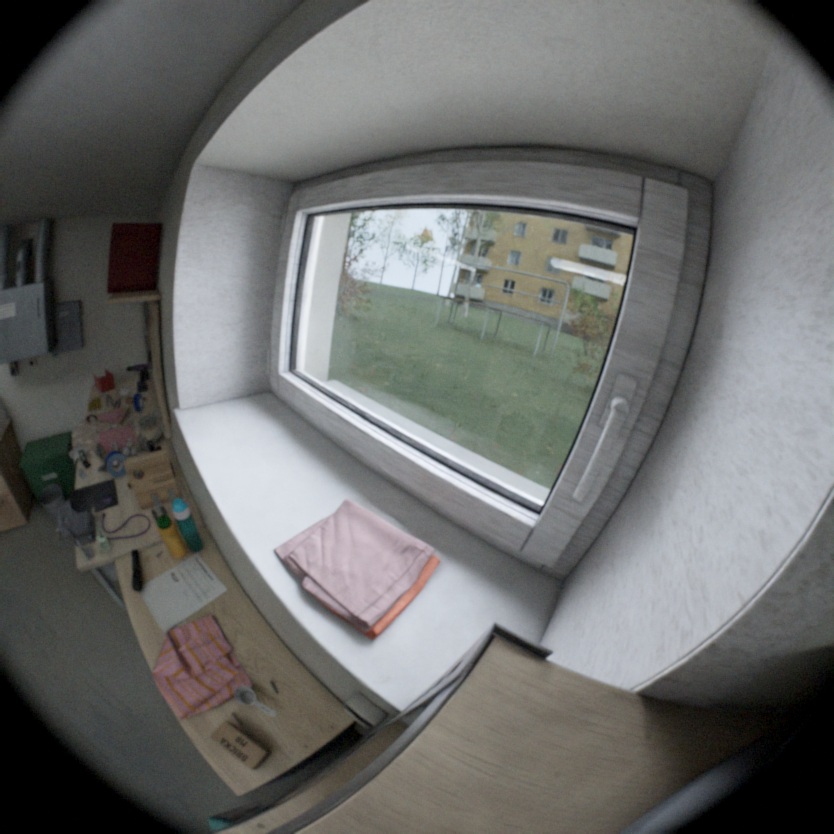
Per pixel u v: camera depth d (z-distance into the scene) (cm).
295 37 13.8
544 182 29.7
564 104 19.2
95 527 59.9
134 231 71.6
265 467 53.2
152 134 39.9
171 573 62.1
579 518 34.5
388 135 35.9
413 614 31.7
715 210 18.4
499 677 8.7
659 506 19.5
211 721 24.7
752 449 8.8
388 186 43.9
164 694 23.5
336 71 18.9
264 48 19.3
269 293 74.3
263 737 27.2
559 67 13.6
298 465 56.9
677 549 12.7
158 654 34.3
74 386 132.7
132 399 148.9
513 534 41.1
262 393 83.6
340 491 52.8
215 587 66.1
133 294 74.4
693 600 7.9
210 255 55.7
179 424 56.5
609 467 31.5
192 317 57.9
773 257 8.0
